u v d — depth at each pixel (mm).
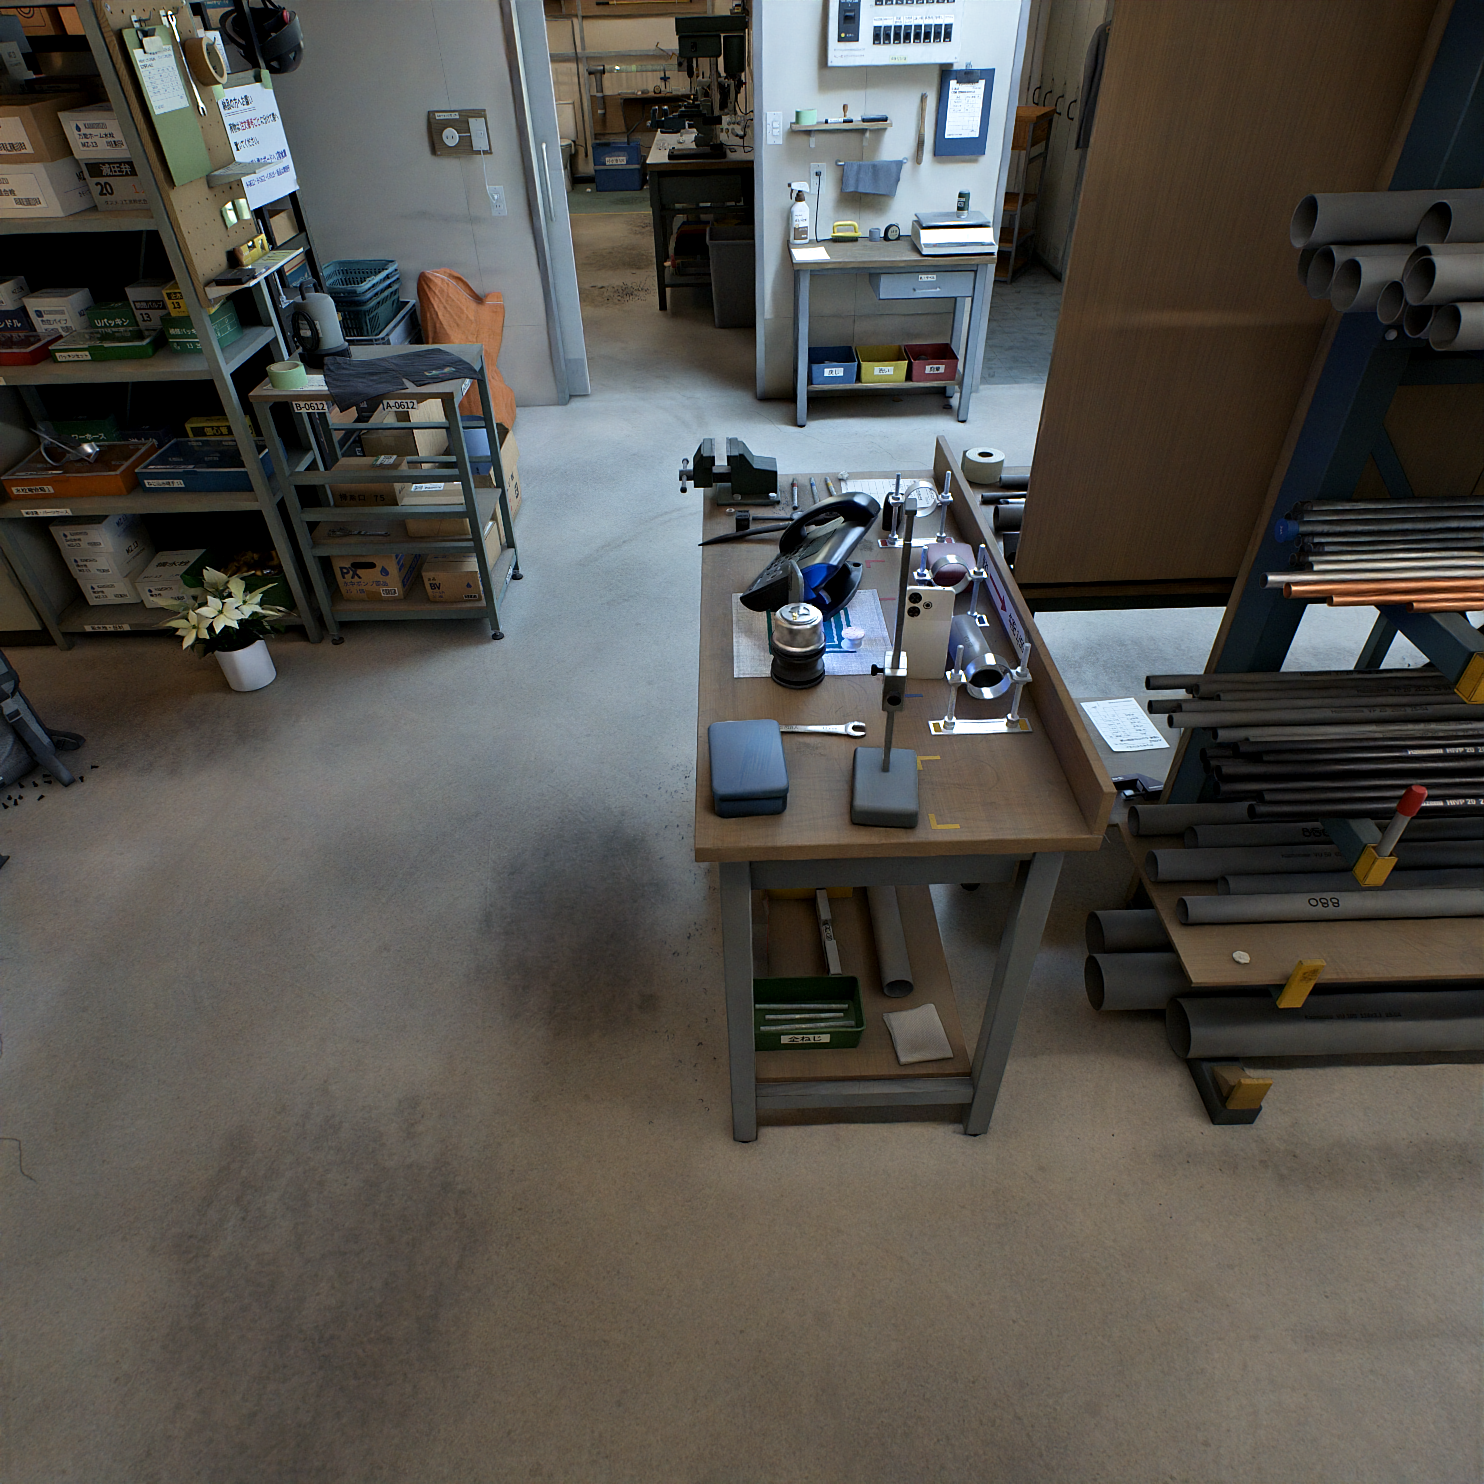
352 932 2265
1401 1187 1740
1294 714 1564
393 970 2175
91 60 4022
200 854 2480
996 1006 1565
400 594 3195
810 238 4502
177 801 2643
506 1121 1883
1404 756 1481
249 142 2858
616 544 3759
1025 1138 1829
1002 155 4294
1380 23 1215
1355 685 1625
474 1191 1776
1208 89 1256
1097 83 5758
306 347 2831
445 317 4359
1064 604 1814
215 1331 1603
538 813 2569
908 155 4294
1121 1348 1550
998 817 1302
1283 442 1566
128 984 2163
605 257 7510
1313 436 1471
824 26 3993
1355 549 1359
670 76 9567
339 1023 2069
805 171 4327
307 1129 1880
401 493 3176
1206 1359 1535
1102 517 1646
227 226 2660
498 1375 1542
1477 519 1399
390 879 2395
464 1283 1652
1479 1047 1837
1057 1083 1917
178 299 2710
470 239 4480
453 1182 1790
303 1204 1765
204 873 2427
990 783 1356
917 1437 1463
